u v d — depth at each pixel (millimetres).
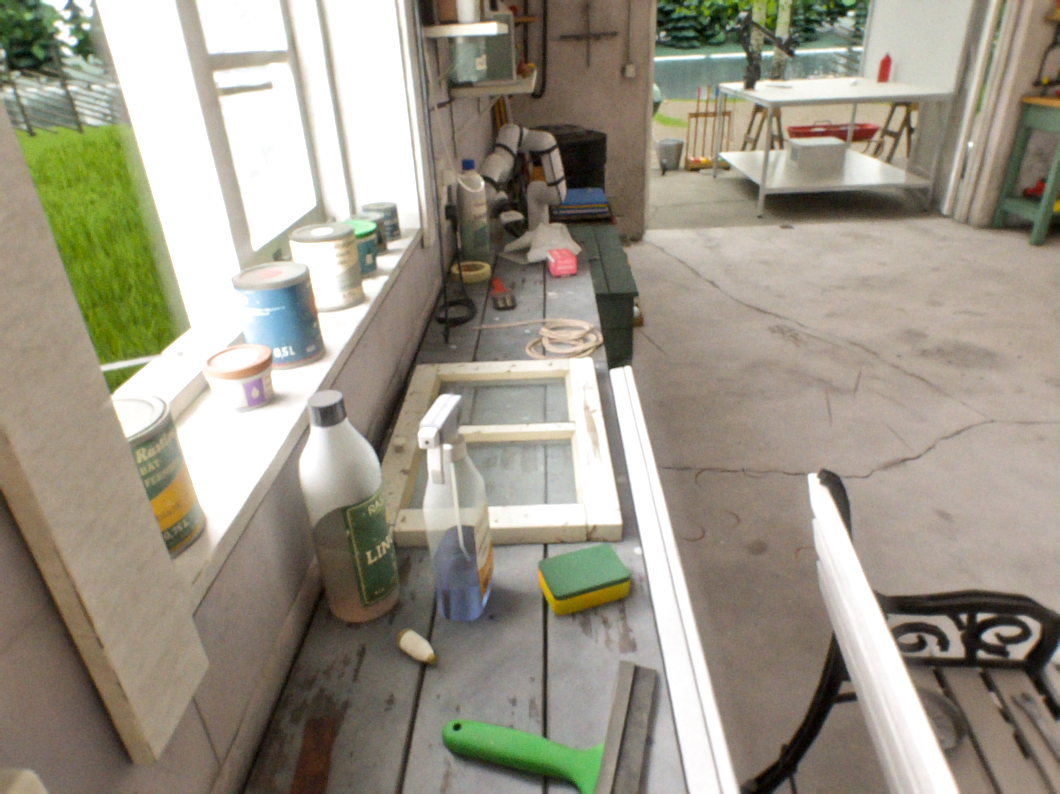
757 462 2367
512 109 4514
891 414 2609
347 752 642
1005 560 1892
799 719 1492
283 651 731
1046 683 1088
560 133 4076
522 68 2342
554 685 698
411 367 1422
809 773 1385
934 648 1156
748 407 2706
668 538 842
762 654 1649
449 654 739
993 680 1090
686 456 2419
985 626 1069
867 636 798
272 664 705
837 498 991
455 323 1572
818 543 1057
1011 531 1996
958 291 3716
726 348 3203
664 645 704
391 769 626
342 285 1072
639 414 1113
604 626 764
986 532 1997
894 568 1884
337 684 711
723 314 3578
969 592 1060
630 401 1159
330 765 632
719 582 1867
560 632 759
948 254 4289
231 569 617
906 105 6969
